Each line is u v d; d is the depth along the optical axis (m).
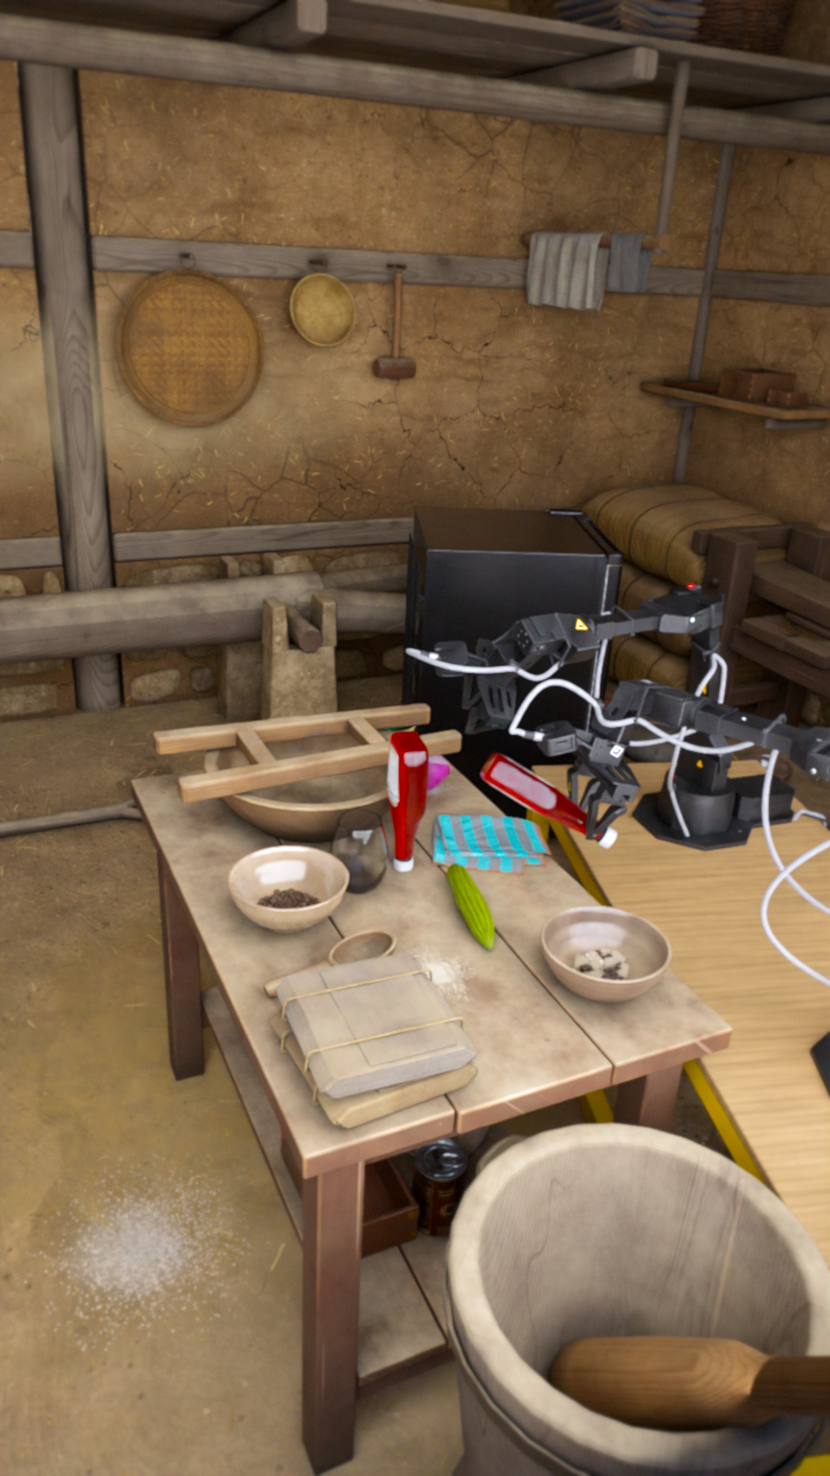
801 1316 0.993
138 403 3.198
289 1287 1.596
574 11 2.763
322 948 1.381
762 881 1.729
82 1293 1.570
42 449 3.135
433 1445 1.394
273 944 1.383
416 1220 1.481
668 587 3.589
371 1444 1.391
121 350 3.022
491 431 3.734
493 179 3.382
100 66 2.269
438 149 3.272
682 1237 1.148
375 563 3.713
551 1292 1.165
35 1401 1.421
